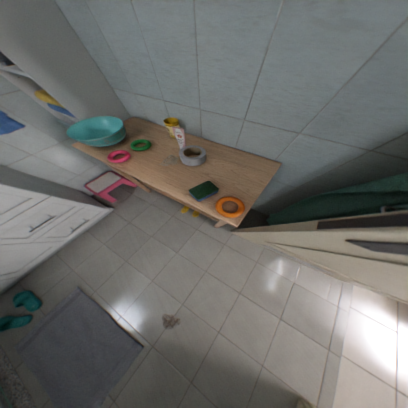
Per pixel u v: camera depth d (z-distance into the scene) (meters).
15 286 0.881
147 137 0.617
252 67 0.297
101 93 0.588
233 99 0.382
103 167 1.190
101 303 0.822
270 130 0.413
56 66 0.450
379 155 0.330
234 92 0.363
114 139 0.529
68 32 0.427
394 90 0.231
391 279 0.293
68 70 0.475
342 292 0.829
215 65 0.328
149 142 0.565
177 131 0.465
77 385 0.644
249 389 0.631
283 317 0.770
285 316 0.772
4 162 0.718
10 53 0.376
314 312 0.779
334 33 0.210
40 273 0.921
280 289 0.844
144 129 0.656
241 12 0.236
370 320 0.755
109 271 0.919
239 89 0.351
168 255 0.970
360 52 0.214
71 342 0.726
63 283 0.885
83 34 0.430
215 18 0.257
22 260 0.768
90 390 0.635
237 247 0.991
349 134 0.321
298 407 0.593
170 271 0.912
